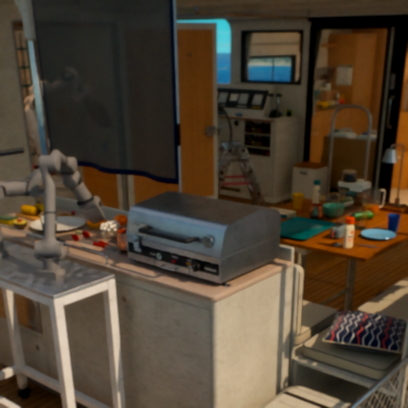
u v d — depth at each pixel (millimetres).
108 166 3279
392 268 5360
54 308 2417
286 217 4015
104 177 5813
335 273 5253
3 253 2826
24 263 2745
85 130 3382
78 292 2484
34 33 3352
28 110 5316
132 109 3102
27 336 3353
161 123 2945
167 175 3040
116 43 2993
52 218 2549
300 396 2761
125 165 3242
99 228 3201
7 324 3445
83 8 3046
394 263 5479
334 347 2942
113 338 2705
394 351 2774
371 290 4893
